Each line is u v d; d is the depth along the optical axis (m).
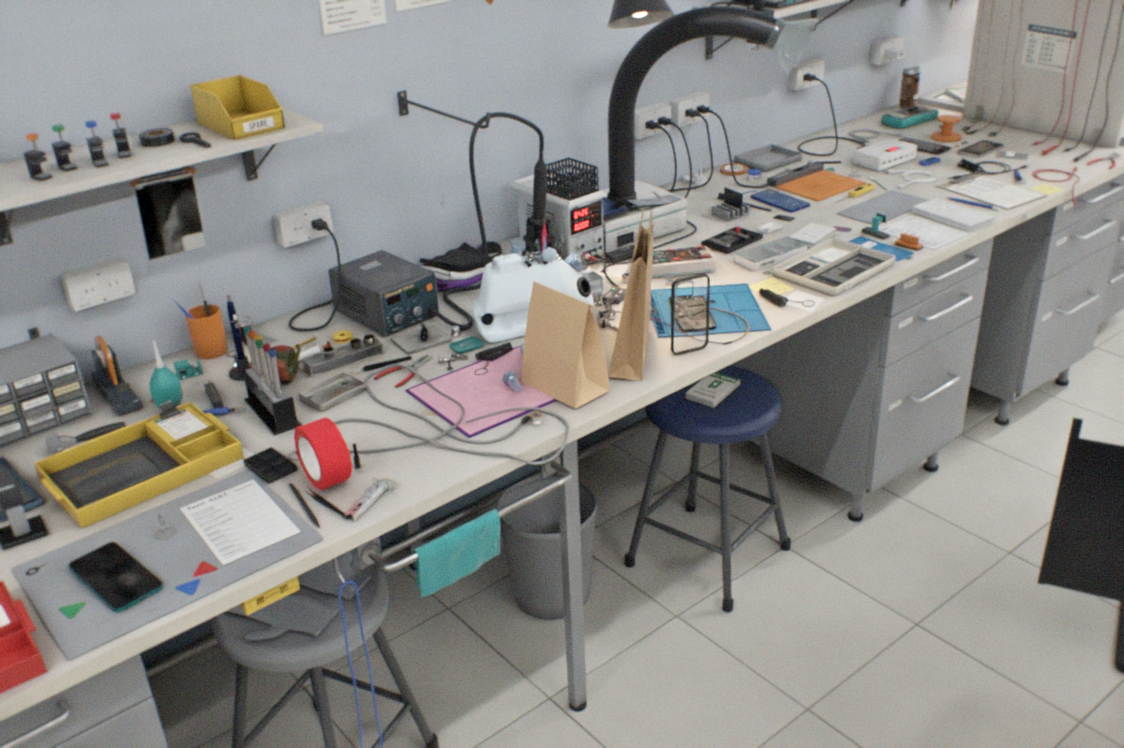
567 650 2.363
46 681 1.497
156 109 2.136
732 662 2.545
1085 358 3.712
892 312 2.625
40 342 2.125
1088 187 2.999
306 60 2.297
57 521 1.817
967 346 2.934
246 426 2.055
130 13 2.044
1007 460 3.209
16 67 1.954
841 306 2.427
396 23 2.401
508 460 1.922
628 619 2.687
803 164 3.211
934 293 2.720
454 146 2.614
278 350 2.163
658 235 2.762
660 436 2.678
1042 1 3.223
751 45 3.150
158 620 1.593
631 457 3.307
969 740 2.320
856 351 2.748
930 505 3.036
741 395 2.622
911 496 3.076
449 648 2.626
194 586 1.650
